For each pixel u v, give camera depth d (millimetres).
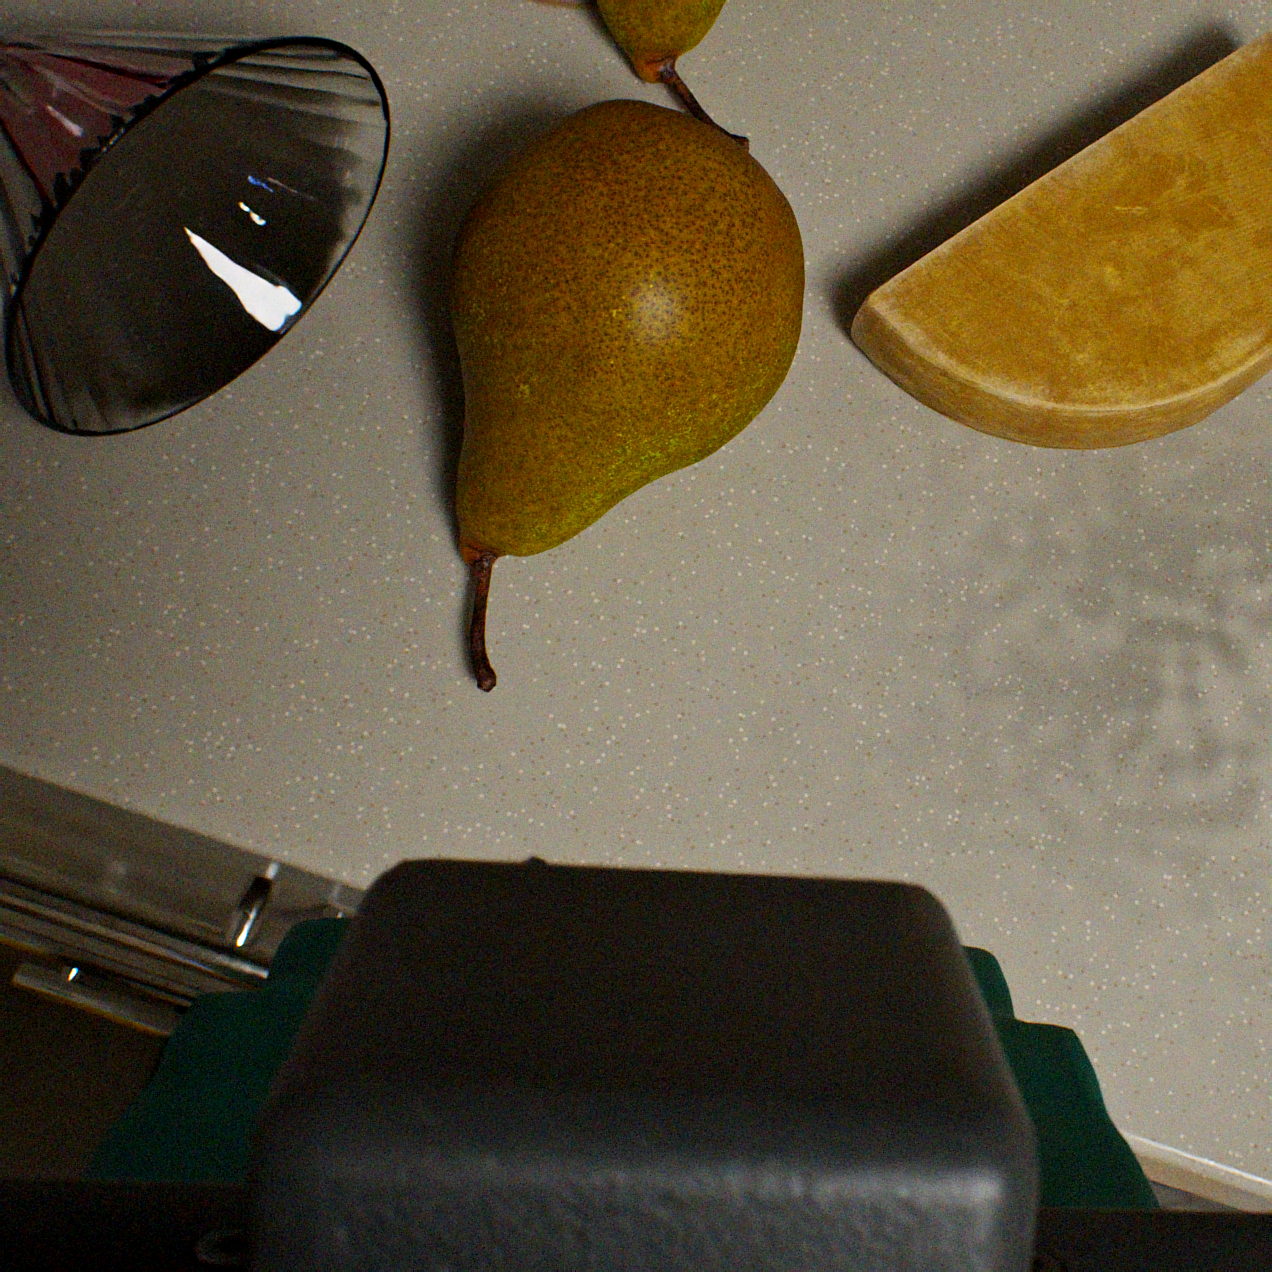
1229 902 494
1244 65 538
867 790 489
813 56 554
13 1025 1260
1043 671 506
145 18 526
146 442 490
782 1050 92
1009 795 494
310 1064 86
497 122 532
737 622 498
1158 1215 129
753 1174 85
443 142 528
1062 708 504
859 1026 95
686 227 447
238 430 494
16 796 686
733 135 530
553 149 457
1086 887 490
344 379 503
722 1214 84
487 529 474
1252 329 515
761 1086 88
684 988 98
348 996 94
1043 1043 181
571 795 478
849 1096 88
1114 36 571
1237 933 492
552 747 481
